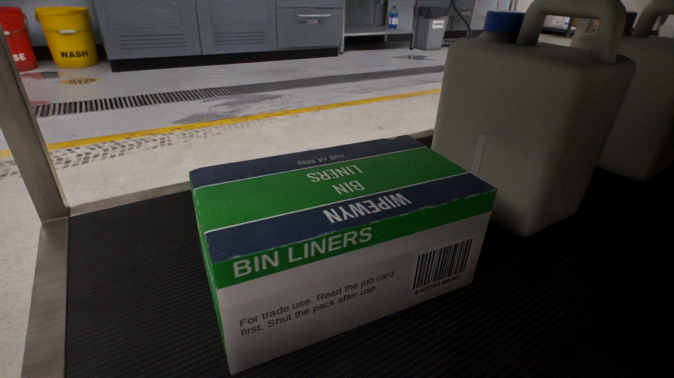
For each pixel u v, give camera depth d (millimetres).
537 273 425
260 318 285
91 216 487
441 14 3692
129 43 2403
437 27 3758
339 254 292
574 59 388
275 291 279
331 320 325
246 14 2711
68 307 354
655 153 600
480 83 467
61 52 2476
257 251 256
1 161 1294
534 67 406
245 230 276
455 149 527
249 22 2746
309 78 2553
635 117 606
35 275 389
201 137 1558
